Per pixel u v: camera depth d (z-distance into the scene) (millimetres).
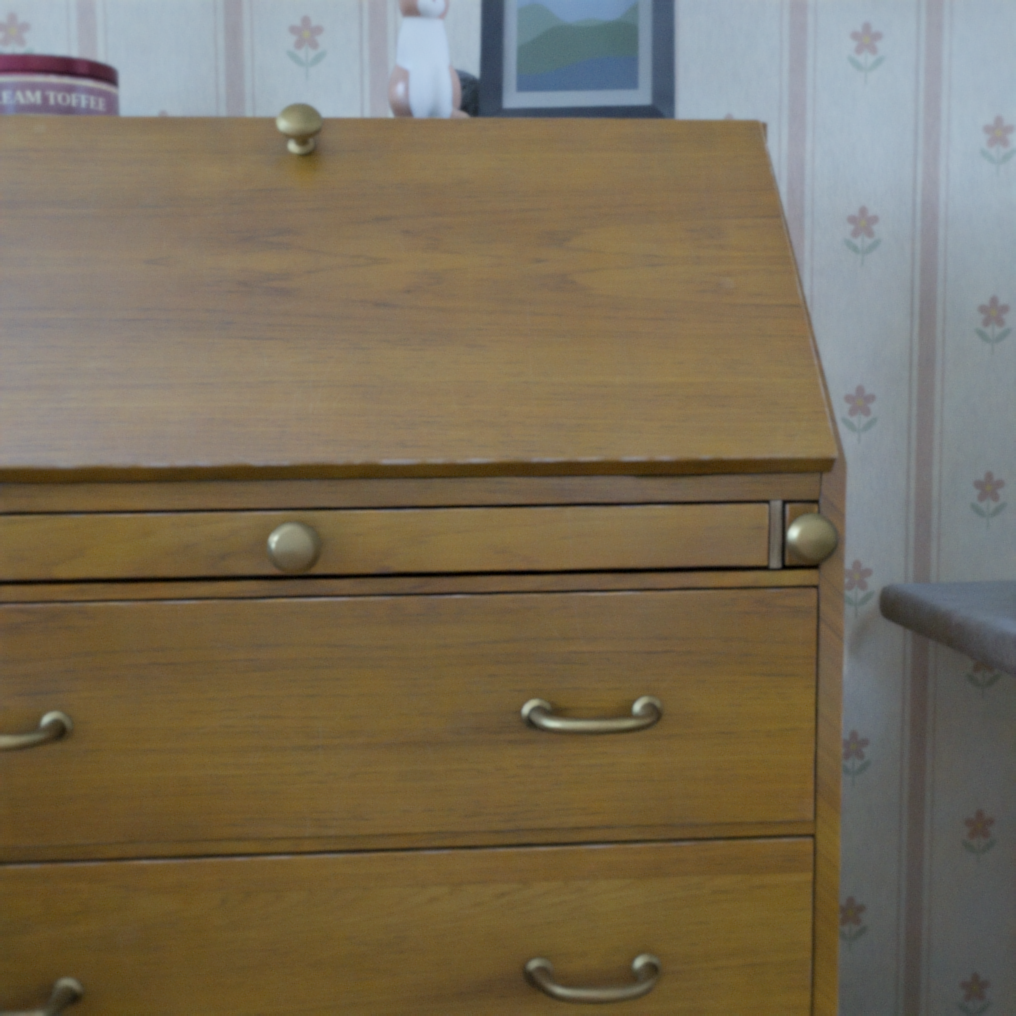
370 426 967
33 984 982
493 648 983
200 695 970
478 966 1006
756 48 1397
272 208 1074
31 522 949
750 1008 1025
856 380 1439
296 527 935
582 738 995
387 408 976
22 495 951
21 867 973
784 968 1024
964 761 1489
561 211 1089
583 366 1006
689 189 1110
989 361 1448
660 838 1011
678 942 1016
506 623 982
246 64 1360
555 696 990
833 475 994
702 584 995
